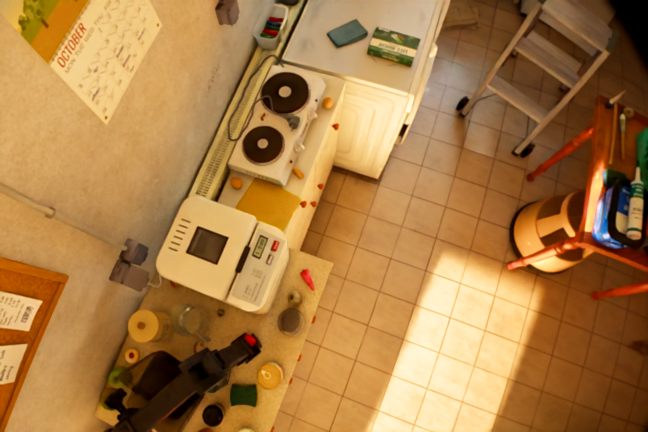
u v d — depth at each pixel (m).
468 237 2.086
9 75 0.579
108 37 0.753
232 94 1.474
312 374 2.034
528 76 2.254
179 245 1.070
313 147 1.410
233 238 1.041
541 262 1.889
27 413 0.927
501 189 2.120
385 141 1.799
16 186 0.679
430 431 1.890
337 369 2.023
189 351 1.292
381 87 1.444
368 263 2.128
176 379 0.843
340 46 1.487
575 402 1.810
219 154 1.395
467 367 1.936
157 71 0.966
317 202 2.089
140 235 1.188
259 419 1.213
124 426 0.857
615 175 1.300
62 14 0.624
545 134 2.156
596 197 1.324
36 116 0.665
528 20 1.620
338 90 1.450
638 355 1.801
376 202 2.201
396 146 2.262
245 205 1.387
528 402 1.850
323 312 2.100
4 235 0.690
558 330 1.907
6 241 0.699
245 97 1.438
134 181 1.052
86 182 0.865
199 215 1.069
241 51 1.405
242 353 1.081
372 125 1.716
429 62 1.583
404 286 2.074
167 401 0.840
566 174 2.085
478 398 1.893
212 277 1.024
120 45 0.796
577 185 2.062
